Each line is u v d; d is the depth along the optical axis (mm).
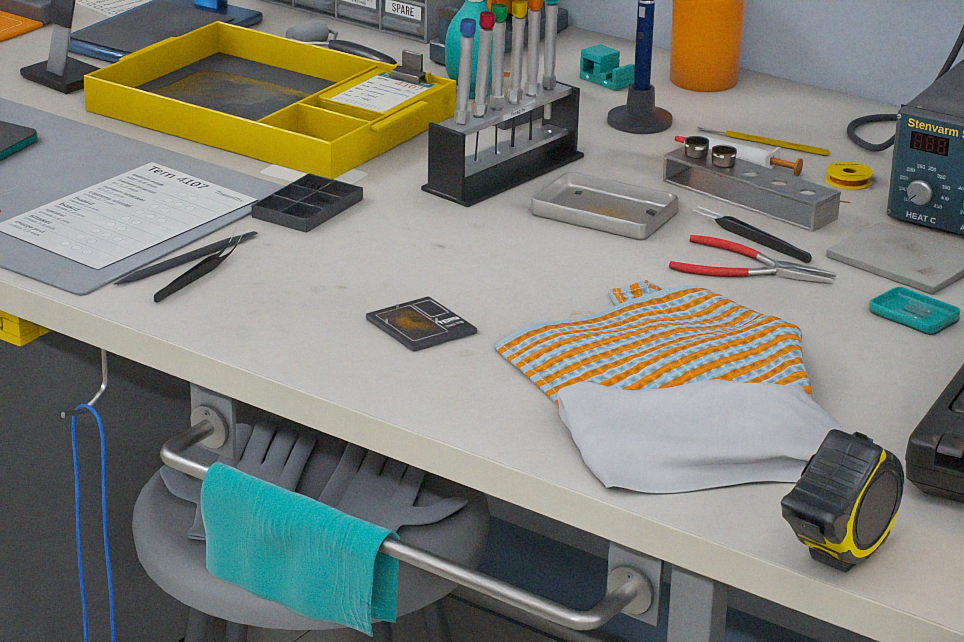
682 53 2285
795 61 2326
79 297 1846
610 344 1753
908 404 1715
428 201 2034
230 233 1963
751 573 1525
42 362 2292
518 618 2567
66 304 1835
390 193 2048
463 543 2077
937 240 1964
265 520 1764
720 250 1955
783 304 1863
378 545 1709
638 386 1709
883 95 2282
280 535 1761
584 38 2429
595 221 1981
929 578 1501
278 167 2094
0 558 2321
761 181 2024
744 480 1603
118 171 2071
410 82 2213
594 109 2244
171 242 1937
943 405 1605
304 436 2206
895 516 1520
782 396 1646
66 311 1836
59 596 2415
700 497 1587
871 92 2288
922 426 1579
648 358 1730
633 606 1671
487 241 1960
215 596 2010
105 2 2497
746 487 1601
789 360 1714
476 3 2226
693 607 1645
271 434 2212
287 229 1973
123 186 2038
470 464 1639
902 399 1722
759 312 1849
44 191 2027
